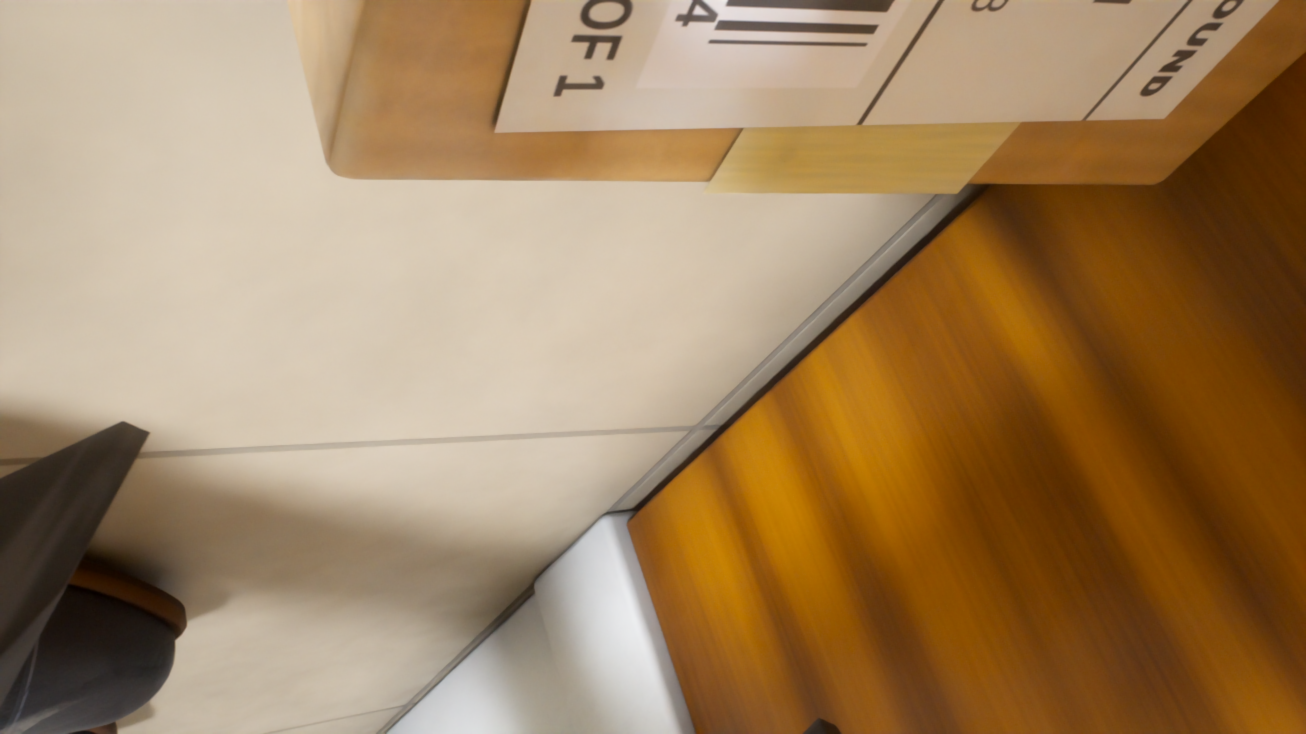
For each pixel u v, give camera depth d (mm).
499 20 111
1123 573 257
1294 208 227
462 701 543
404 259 242
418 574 419
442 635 500
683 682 396
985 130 159
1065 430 270
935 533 302
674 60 123
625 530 426
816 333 349
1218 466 239
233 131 193
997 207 286
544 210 244
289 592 391
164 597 332
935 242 303
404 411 303
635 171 140
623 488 413
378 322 260
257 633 417
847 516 330
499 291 266
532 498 391
